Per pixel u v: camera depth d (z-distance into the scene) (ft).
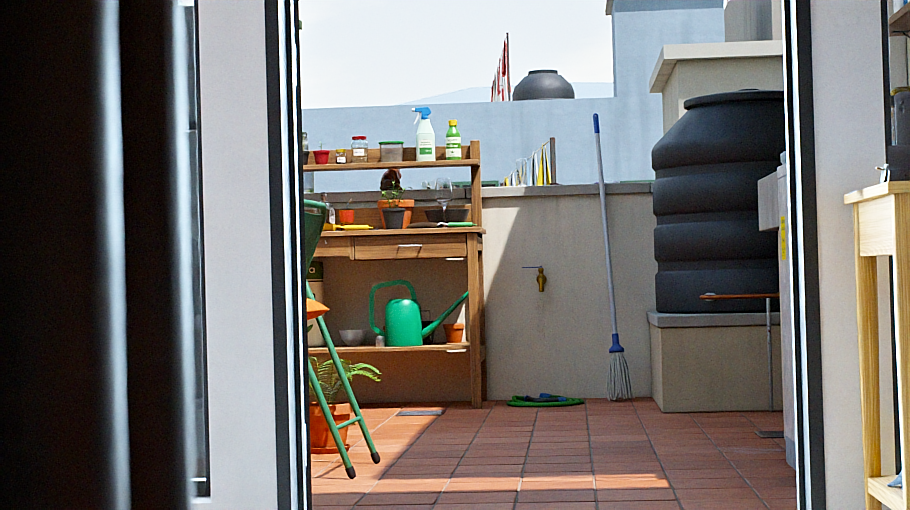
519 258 24.217
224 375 10.760
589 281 24.127
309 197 24.426
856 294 10.261
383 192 23.028
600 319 24.105
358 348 22.953
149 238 1.122
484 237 24.265
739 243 21.174
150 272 1.122
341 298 24.431
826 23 10.465
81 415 0.915
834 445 10.425
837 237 10.441
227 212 10.774
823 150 10.456
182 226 1.160
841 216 10.441
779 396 21.012
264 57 10.767
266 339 10.740
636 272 24.071
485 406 23.093
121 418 0.960
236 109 10.778
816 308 10.433
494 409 22.527
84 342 0.918
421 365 24.317
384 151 24.335
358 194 24.365
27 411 0.894
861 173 10.434
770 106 21.582
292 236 10.987
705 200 21.397
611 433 18.653
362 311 24.402
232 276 10.765
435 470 15.502
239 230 10.765
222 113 10.785
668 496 13.243
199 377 11.569
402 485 14.453
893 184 8.903
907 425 8.935
